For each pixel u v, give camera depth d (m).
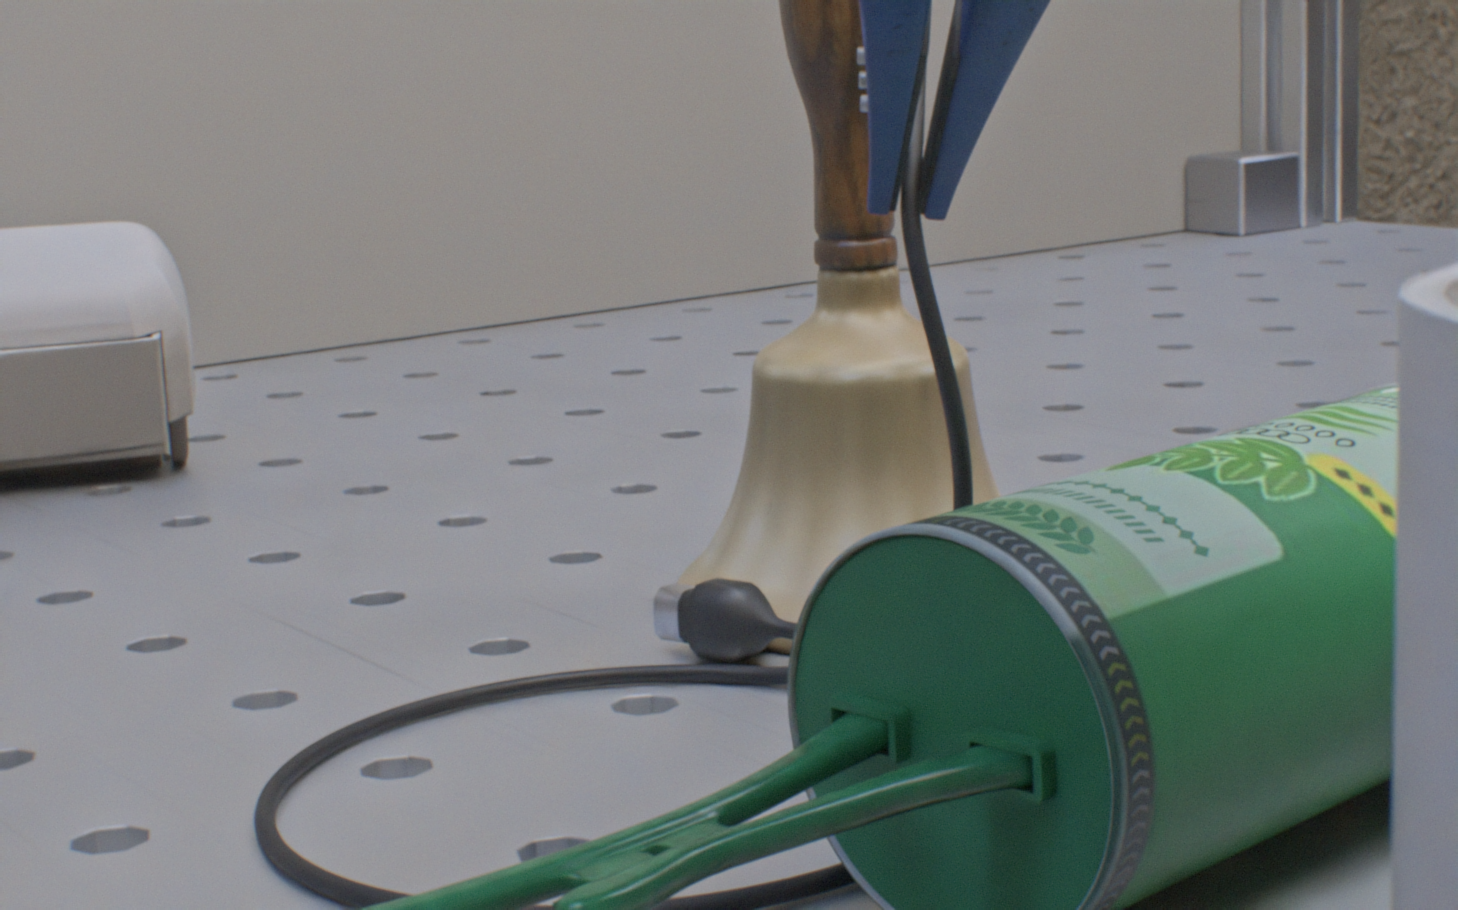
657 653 0.464
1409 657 0.147
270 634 0.491
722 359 0.816
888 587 0.314
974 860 0.312
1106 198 1.099
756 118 0.976
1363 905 0.327
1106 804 0.293
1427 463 0.142
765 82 0.976
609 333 0.888
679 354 0.831
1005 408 0.704
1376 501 0.342
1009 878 0.307
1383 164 1.442
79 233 0.659
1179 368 0.759
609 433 0.692
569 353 0.844
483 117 0.902
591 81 0.927
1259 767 0.313
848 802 0.286
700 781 0.389
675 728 0.417
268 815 0.372
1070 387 0.733
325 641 0.483
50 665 0.475
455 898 0.263
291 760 0.398
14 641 0.494
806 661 0.329
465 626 0.490
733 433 0.684
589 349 0.851
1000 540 0.303
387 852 0.364
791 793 0.299
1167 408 0.692
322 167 0.865
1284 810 0.326
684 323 0.905
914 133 0.403
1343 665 0.324
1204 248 1.065
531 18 0.908
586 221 0.935
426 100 0.886
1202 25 1.120
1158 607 0.303
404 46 0.878
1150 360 0.776
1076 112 1.080
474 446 0.681
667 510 0.589
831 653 0.325
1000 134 1.055
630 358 0.827
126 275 0.638
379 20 0.871
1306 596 0.322
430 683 0.451
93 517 0.609
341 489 0.630
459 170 0.899
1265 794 0.317
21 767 0.412
